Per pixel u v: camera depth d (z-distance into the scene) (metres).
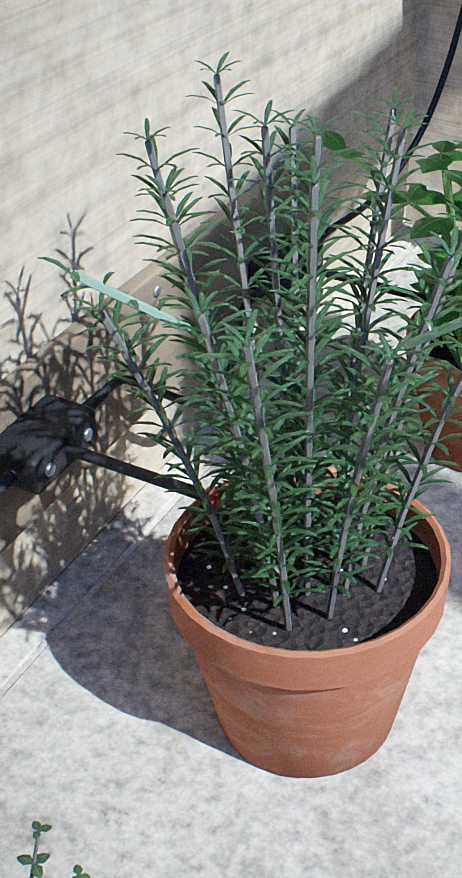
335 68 0.947
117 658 0.703
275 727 0.604
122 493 0.812
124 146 0.691
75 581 0.753
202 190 0.799
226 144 0.553
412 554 0.641
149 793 0.625
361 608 0.603
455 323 0.432
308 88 0.910
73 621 0.724
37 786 0.619
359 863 0.603
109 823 0.605
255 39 0.804
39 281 0.648
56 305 0.672
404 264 1.147
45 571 0.739
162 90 0.712
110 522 0.804
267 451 0.471
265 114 0.498
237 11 0.768
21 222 0.616
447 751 0.671
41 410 0.646
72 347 0.676
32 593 0.730
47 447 0.620
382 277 0.536
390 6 1.016
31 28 0.572
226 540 0.578
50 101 0.608
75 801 0.614
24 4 0.560
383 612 0.602
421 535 0.651
